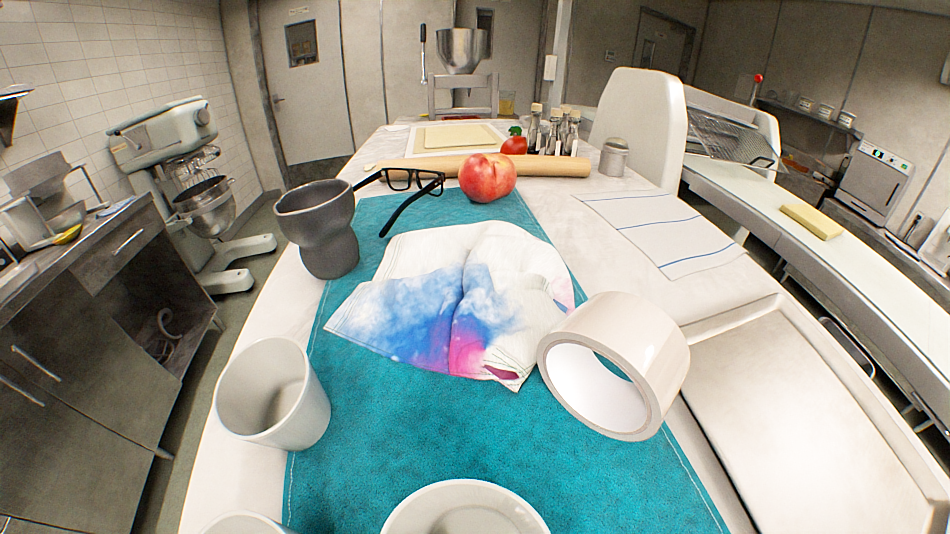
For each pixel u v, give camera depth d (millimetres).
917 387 176
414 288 256
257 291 1257
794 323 275
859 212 1137
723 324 269
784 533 99
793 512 110
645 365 127
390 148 712
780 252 462
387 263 306
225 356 886
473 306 233
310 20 1490
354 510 115
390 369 204
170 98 816
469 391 199
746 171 853
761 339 256
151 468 369
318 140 2206
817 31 1219
